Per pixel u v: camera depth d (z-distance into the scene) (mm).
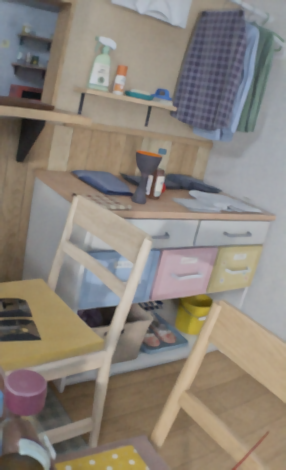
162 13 1460
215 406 1611
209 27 1639
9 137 1563
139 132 1872
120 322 1032
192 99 1752
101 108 1738
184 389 790
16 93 3548
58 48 1568
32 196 1706
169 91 1889
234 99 1574
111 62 1677
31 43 3742
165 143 1985
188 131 2040
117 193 1529
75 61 1592
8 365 862
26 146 1516
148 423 1449
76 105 1671
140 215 1372
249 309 1947
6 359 866
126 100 1637
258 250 1816
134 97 1684
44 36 3661
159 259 1511
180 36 1803
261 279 1890
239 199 2003
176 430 1437
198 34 1688
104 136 1792
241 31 1499
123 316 1030
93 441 1177
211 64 1642
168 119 1947
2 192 1635
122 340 1625
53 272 1278
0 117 1518
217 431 707
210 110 1675
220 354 2011
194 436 1420
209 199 1740
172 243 1505
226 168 2072
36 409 291
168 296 1600
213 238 1618
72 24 1520
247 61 1552
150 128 1912
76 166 1775
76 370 1008
